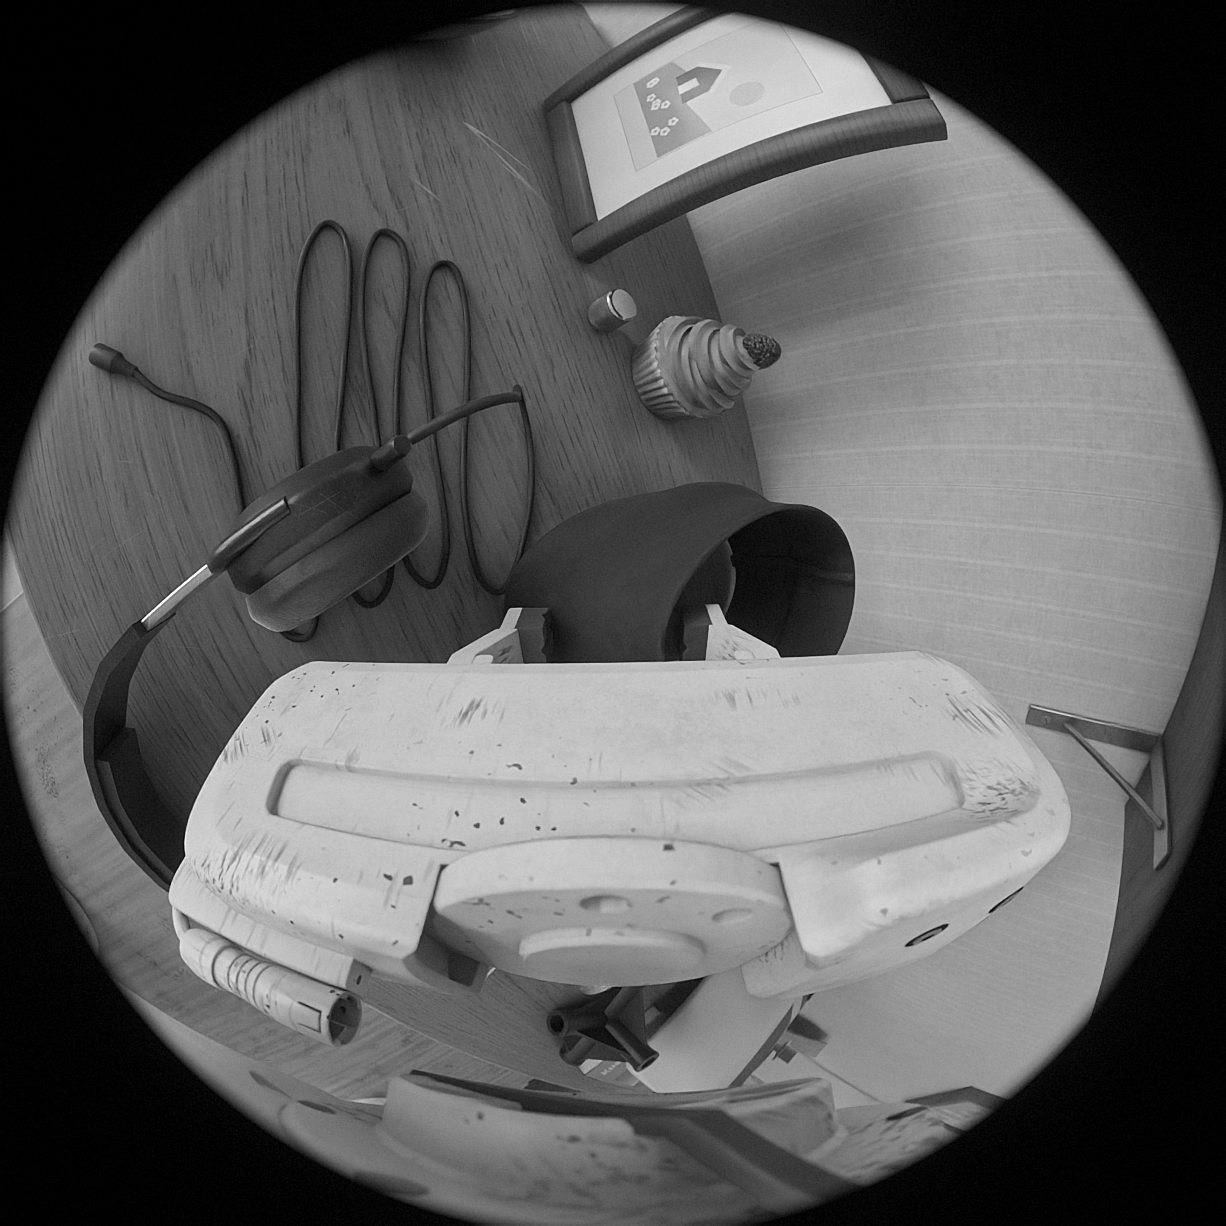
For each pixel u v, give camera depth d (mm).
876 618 309
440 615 178
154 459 90
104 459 74
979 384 172
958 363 175
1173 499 93
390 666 103
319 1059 224
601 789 73
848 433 259
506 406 180
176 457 96
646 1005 350
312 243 105
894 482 250
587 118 135
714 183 120
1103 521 140
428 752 77
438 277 145
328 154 88
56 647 67
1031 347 134
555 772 74
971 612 241
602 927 50
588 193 159
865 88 59
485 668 102
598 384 209
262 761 70
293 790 68
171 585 103
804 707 86
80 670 76
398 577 164
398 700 90
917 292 169
